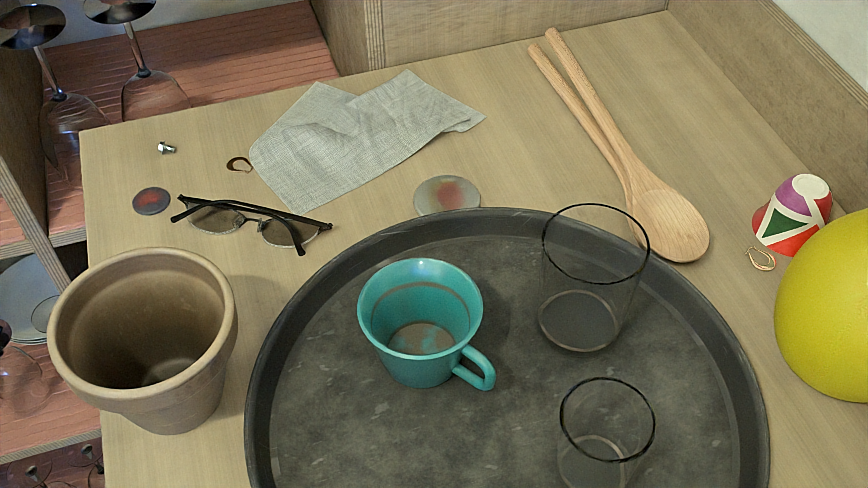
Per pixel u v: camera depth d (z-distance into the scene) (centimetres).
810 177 65.8
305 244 68.2
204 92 100.2
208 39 107.3
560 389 58.9
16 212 82.2
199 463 55.8
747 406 56.6
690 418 57.4
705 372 59.8
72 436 113.2
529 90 80.8
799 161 74.4
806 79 70.9
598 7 86.7
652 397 58.5
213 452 56.3
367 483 54.4
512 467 55.1
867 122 65.4
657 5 89.1
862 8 65.4
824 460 55.8
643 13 89.3
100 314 55.1
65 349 51.4
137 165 74.2
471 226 67.7
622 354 60.8
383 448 56.0
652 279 64.4
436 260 58.4
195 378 49.4
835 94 68.0
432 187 71.4
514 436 56.6
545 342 61.5
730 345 59.2
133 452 56.3
